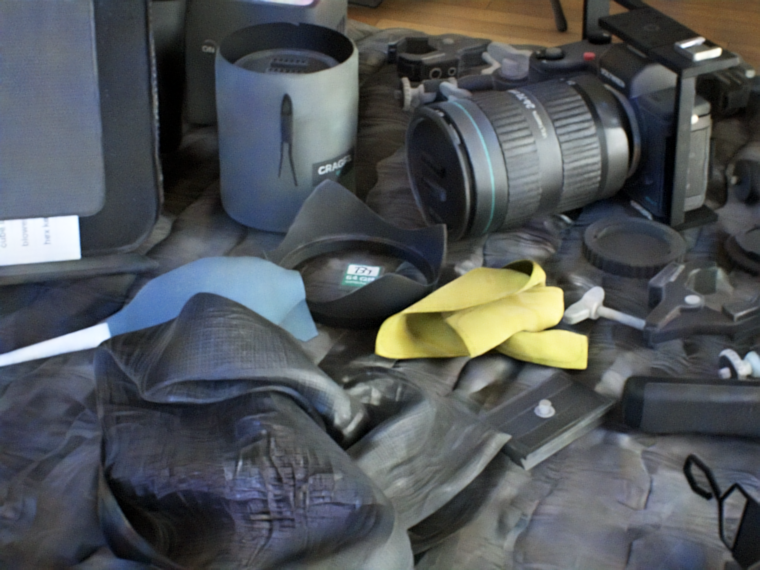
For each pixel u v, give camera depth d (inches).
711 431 32.82
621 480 31.90
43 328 35.97
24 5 36.49
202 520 28.04
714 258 39.43
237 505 27.50
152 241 39.69
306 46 40.68
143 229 38.22
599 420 33.17
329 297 37.52
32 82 36.76
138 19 37.52
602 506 31.18
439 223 39.74
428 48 49.04
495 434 31.87
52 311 36.57
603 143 39.05
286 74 38.89
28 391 33.78
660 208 40.07
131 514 29.22
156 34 40.80
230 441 28.17
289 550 27.00
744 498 31.57
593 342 36.15
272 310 34.35
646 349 35.98
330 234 39.18
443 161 38.57
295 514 27.17
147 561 26.89
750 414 32.53
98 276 35.84
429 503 29.76
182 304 33.80
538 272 35.22
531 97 39.07
